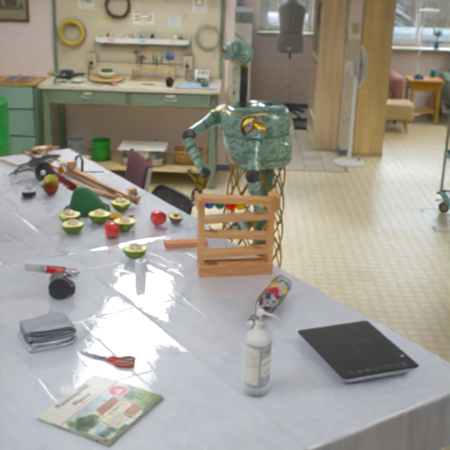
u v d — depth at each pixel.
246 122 3.737
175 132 7.673
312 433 2.312
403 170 7.993
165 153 7.683
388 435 2.426
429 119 10.470
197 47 7.367
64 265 3.461
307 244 5.907
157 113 7.618
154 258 3.568
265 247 3.416
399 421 2.439
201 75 7.196
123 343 2.800
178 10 7.264
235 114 3.797
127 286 3.267
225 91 7.526
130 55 7.412
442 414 2.557
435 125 10.132
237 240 5.945
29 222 3.973
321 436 2.299
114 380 2.536
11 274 3.351
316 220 6.437
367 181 7.573
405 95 10.378
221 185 7.305
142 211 4.192
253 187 3.667
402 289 5.168
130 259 3.548
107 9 7.249
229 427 2.329
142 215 4.130
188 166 7.253
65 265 3.461
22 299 3.120
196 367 2.655
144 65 7.438
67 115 7.654
